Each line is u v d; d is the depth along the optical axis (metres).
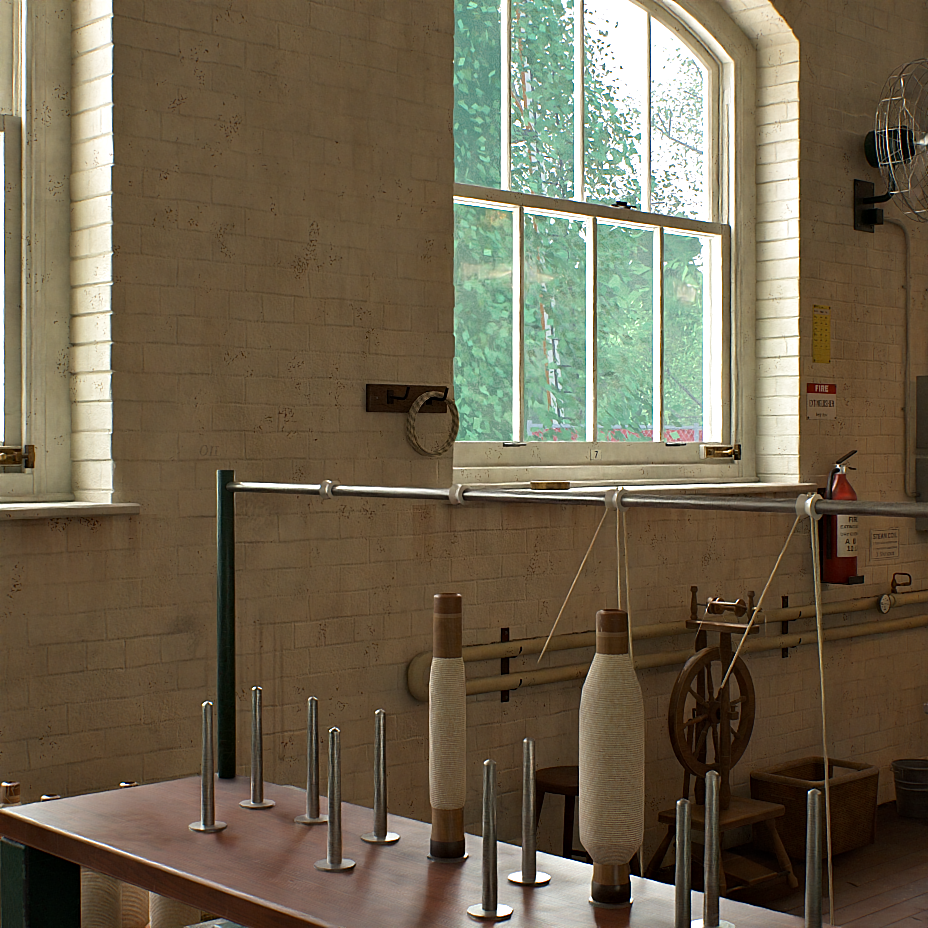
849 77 6.277
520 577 5.026
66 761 3.932
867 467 6.383
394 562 4.665
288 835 1.645
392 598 4.661
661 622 5.504
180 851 1.578
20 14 4.096
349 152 4.535
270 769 4.362
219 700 1.925
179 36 4.139
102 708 4.001
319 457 4.470
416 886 1.455
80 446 4.118
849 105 6.278
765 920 1.349
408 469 4.699
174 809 1.759
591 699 1.384
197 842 1.614
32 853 1.722
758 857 5.649
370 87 4.586
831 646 6.220
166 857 1.555
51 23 4.106
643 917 1.359
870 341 6.391
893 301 6.507
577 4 5.637
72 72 4.143
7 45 4.115
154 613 4.104
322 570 4.481
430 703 1.549
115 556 4.024
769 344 6.147
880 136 6.211
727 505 1.384
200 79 4.185
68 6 4.139
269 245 4.345
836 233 6.220
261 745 1.777
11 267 4.068
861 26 6.334
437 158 4.768
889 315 6.487
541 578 5.091
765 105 6.155
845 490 6.048
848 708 6.306
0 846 1.757
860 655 6.362
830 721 6.220
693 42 6.058
